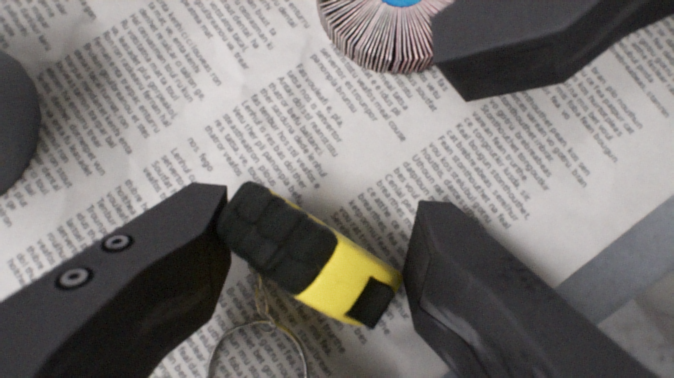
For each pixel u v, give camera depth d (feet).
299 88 0.388
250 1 0.399
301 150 0.381
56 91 0.384
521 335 0.204
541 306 0.221
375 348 0.360
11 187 0.372
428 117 0.387
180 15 0.396
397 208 0.376
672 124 0.390
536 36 0.190
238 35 0.394
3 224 0.368
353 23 0.359
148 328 0.234
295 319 0.362
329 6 0.360
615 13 0.200
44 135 0.378
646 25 0.232
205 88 0.387
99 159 0.376
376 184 0.378
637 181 0.383
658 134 0.389
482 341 0.238
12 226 0.367
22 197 0.371
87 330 0.184
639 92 0.394
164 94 0.385
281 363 0.357
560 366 0.186
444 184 0.379
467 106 0.389
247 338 0.359
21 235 0.367
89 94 0.384
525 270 0.249
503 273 0.244
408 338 0.361
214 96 0.386
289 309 0.363
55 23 0.392
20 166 0.367
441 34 0.216
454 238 0.273
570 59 0.223
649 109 0.392
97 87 0.385
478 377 0.243
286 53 0.393
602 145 0.386
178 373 0.354
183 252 0.240
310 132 0.383
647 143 0.387
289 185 0.376
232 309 0.362
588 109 0.391
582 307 0.368
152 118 0.382
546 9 0.189
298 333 0.360
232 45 0.393
